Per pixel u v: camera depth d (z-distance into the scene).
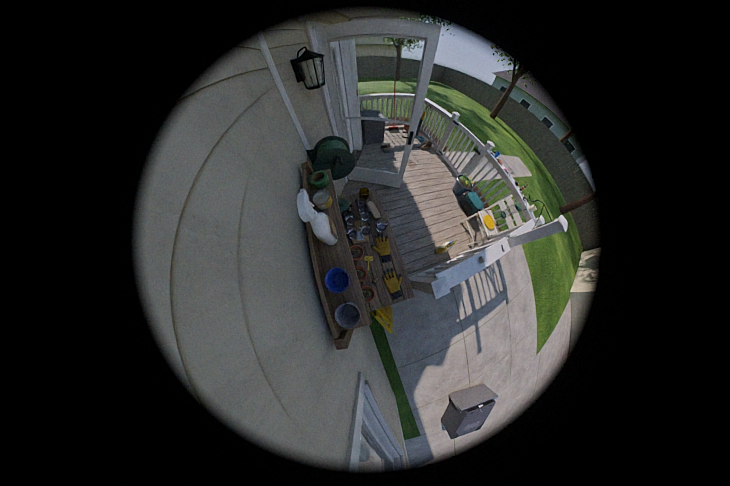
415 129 0.991
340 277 0.493
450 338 1.356
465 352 1.247
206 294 0.090
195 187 0.091
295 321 0.273
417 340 1.396
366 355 0.786
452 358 1.246
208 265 0.106
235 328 0.112
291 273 0.342
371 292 0.776
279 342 0.186
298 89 0.486
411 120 0.907
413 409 0.979
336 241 0.525
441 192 2.008
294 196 0.510
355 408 0.251
